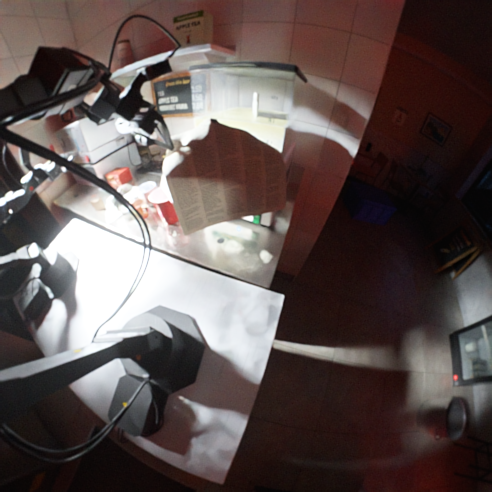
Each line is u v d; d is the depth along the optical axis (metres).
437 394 0.745
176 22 0.248
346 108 0.460
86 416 0.615
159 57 0.327
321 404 0.884
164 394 0.262
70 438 0.453
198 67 0.247
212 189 0.334
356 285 1.489
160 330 0.281
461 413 0.420
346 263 1.644
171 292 0.415
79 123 0.437
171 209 0.522
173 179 0.285
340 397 0.904
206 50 0.308
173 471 0.528
